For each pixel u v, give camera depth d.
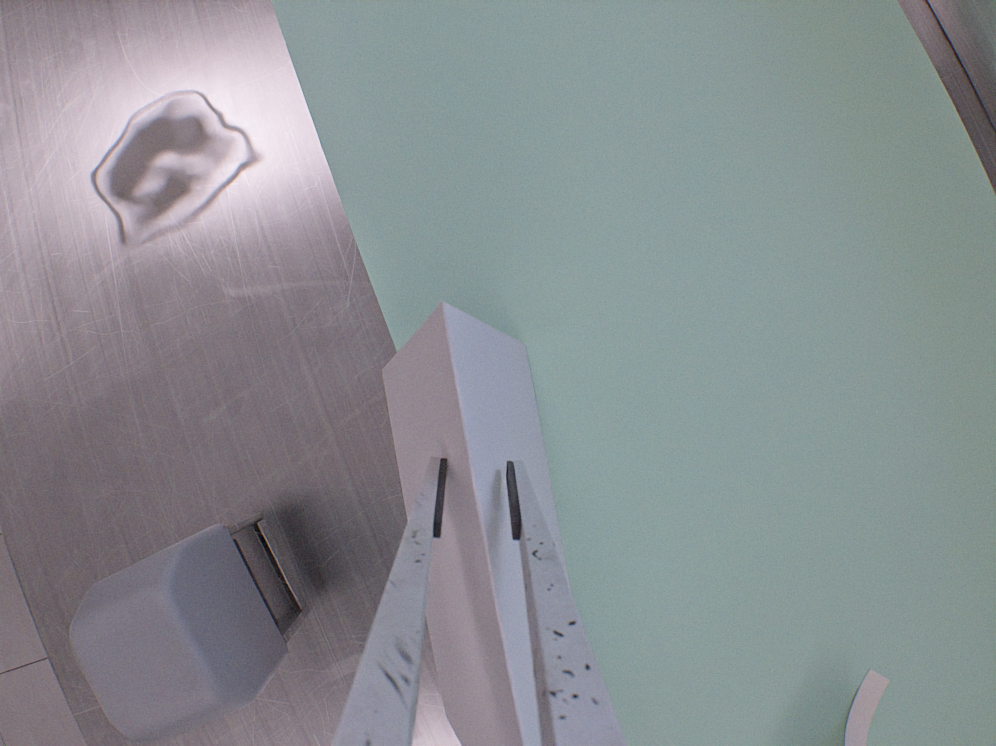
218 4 0.273
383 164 0.270
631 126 0.287
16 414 0.242
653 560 0.265
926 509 0.285
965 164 0.312
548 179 0.279
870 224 0.298
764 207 0.291
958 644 0.280
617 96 0.288
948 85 0.321
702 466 0.273
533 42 0.286
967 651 0.280
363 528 0.255
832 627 0.272
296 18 0.273
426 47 0.279
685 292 0.281
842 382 0.286
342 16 0.276
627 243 0.280
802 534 0.275
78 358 0.248
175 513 0.247
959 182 0.310
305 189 0.268
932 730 0.273
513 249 0.273
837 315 0.289
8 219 0.250
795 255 0.290
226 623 0.165
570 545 0.262
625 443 0.270
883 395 0.288
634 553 0.265
